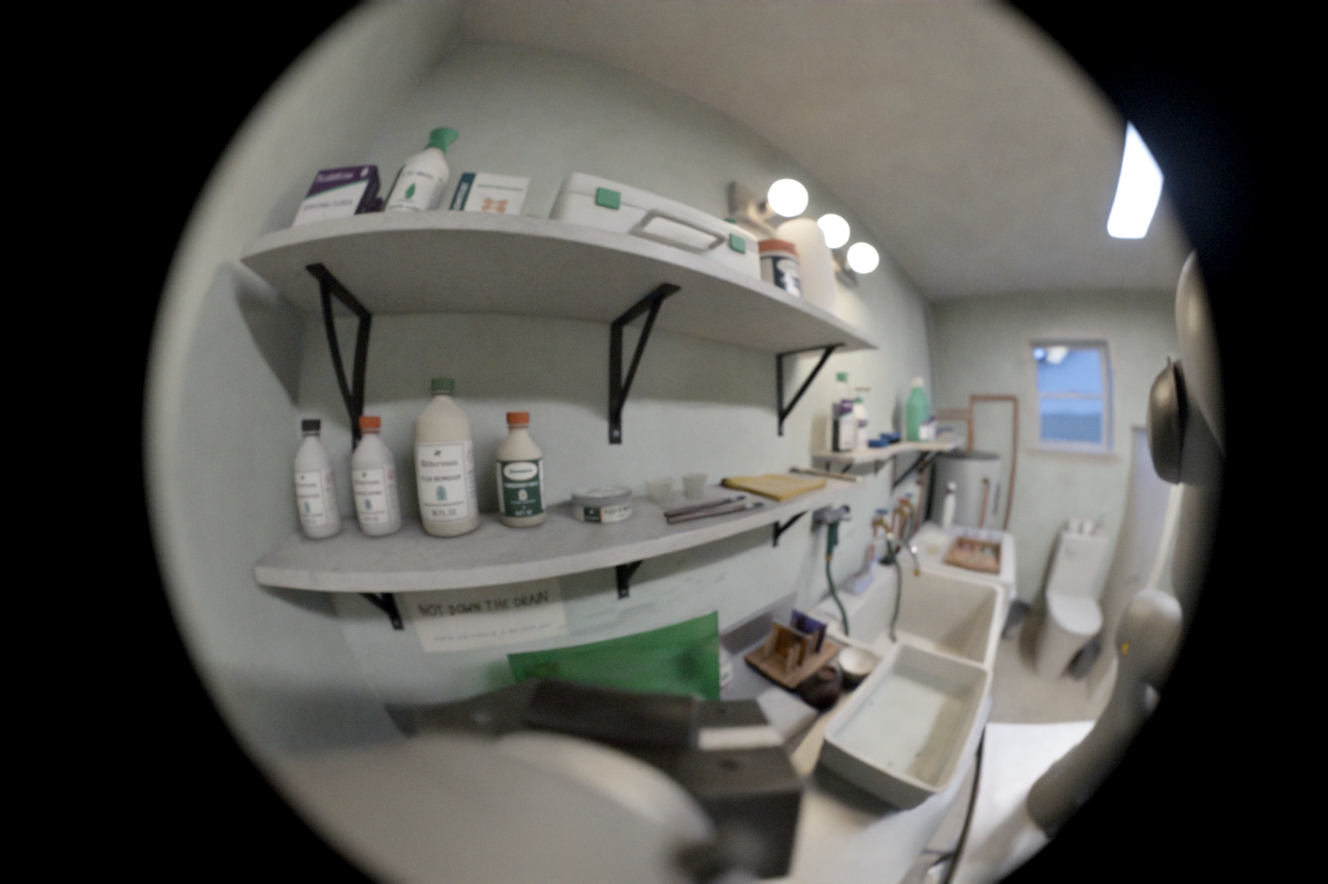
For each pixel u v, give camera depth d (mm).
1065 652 459
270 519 118
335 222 94
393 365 289
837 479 608
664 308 407
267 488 121
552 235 210
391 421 292
